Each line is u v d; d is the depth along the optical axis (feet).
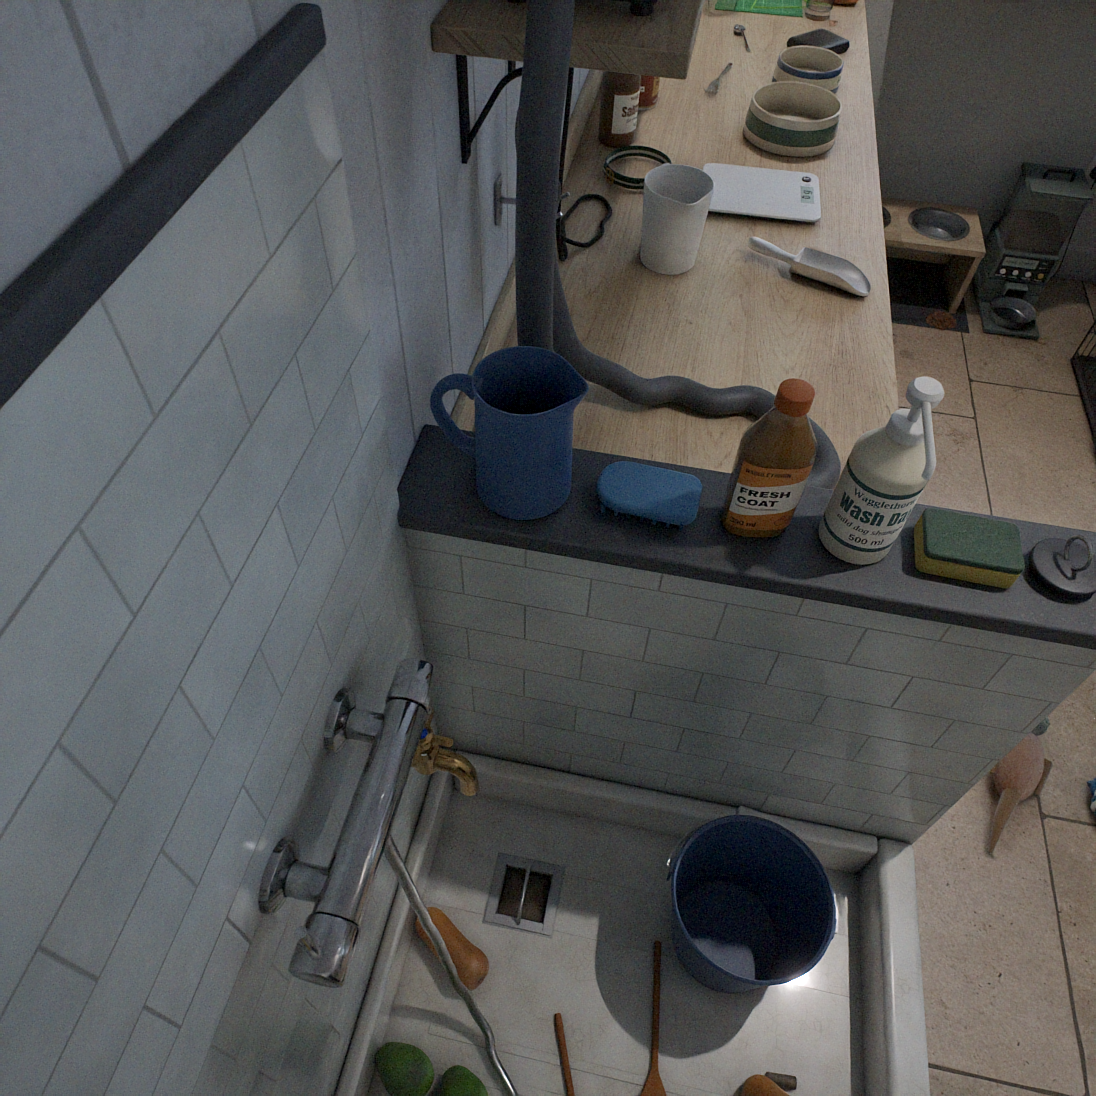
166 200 1.346
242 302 1.662
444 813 4.510
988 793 5.966
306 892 2.334
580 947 4.183
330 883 2.324
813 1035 3.967
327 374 2.140
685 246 4.562
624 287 4.623
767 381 4.162
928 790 3.785
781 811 4.260
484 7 2.634
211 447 1.641
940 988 5.181
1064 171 8.591
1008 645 2.890
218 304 1.576
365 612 2.797
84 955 1.511
